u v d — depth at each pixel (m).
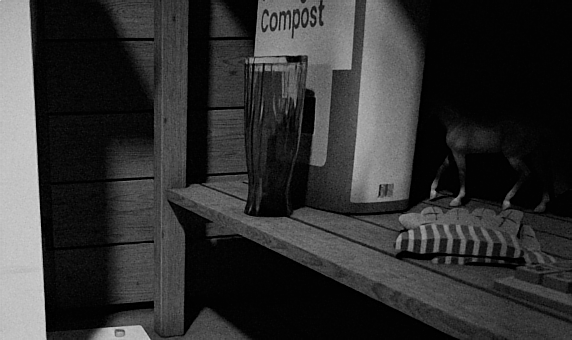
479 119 1.022
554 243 0.842
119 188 1.424
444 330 0.623
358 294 1.607
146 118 1.395
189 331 1.397
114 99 1.370
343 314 1.476
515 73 1.156
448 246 0.762
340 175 1.013
